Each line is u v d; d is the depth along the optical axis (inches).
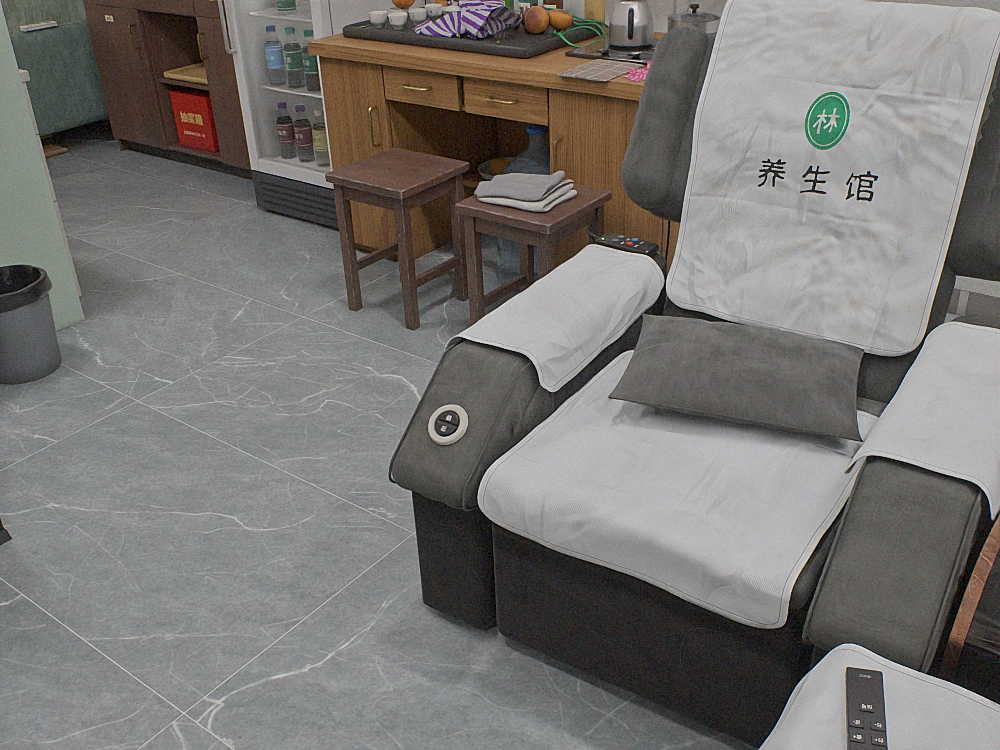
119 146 185.27
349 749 64.28
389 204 110.11
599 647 65.17
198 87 164.26
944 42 68.31
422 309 121.12
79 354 114.10
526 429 68.39
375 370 108.24
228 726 66.25
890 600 51.24
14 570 81.03
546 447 65.64
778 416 64.14
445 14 121.07
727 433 66.13
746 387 65.34
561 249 114.66
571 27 121.19
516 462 64.25
